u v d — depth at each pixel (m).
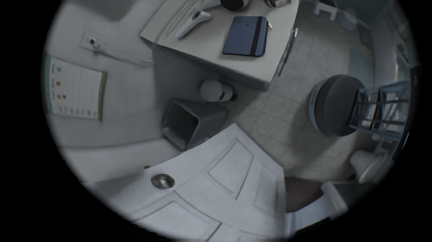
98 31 0.162
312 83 0.869
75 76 0.110
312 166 0.619
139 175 0.124
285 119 0.887
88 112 0.175
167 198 0.106
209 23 0.320
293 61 0.978
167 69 0.580
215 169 0.359
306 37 0.969
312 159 0.655
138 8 0.267
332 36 0.850
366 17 0.454
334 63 0.808
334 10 0.706
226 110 1.096
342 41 0.790
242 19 0.266
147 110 0.537
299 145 0.764
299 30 1.012
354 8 0.525
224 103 1.120
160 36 0.416
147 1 0.279
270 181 0.447
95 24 0.134
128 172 0.210
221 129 1.064
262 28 0.243
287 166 0.728
